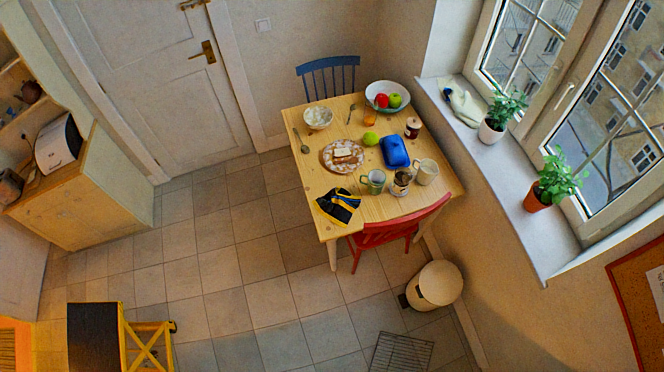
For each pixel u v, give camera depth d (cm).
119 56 113.9
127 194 162.5
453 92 121.8
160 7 104.0
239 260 177.8
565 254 83.9
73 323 90.8
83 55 100.5
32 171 109.4
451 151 127.1
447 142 128.3
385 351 147.1
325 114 139.4
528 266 89.1
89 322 92.9
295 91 185.4
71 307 95.2
